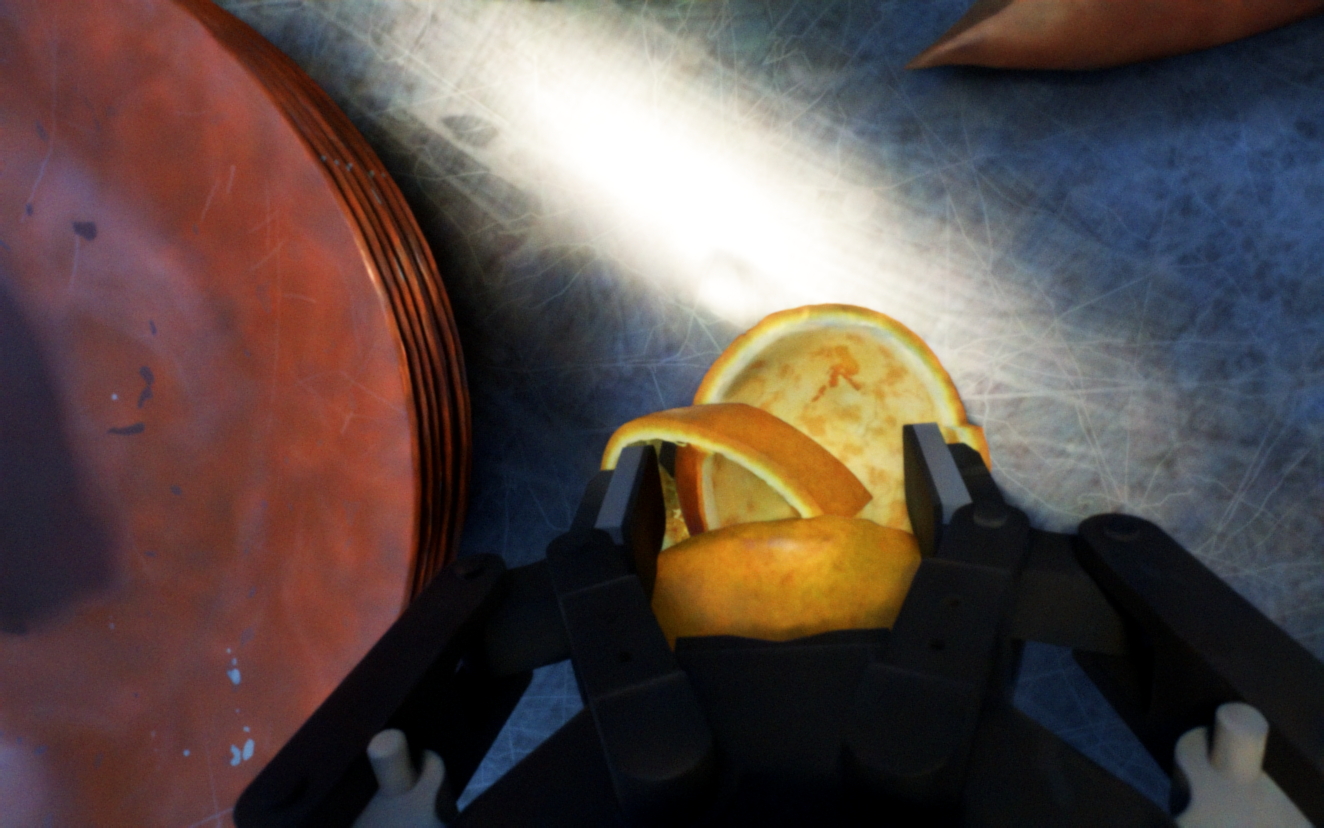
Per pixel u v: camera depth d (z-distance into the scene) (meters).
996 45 0.187
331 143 0.175
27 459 0.189
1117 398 0.220
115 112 0.169
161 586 0.193
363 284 0.162
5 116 0.176
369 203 0.177
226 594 0.192
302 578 0.183
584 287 0.221
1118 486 0.224
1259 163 0.210
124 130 0.170
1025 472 0.225
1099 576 0.127
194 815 0.187
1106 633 0.132
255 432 0.186
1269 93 0.207
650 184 0.216
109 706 0.198
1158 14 0.181
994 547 0.132
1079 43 0.186
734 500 0.212
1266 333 0.216
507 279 0.221
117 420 0.187
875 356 0.205
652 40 0.210
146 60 0.160
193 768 0.189
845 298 0.219
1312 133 0.208
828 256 0.217
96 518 0.191
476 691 0.147
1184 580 0.119
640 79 0.212
